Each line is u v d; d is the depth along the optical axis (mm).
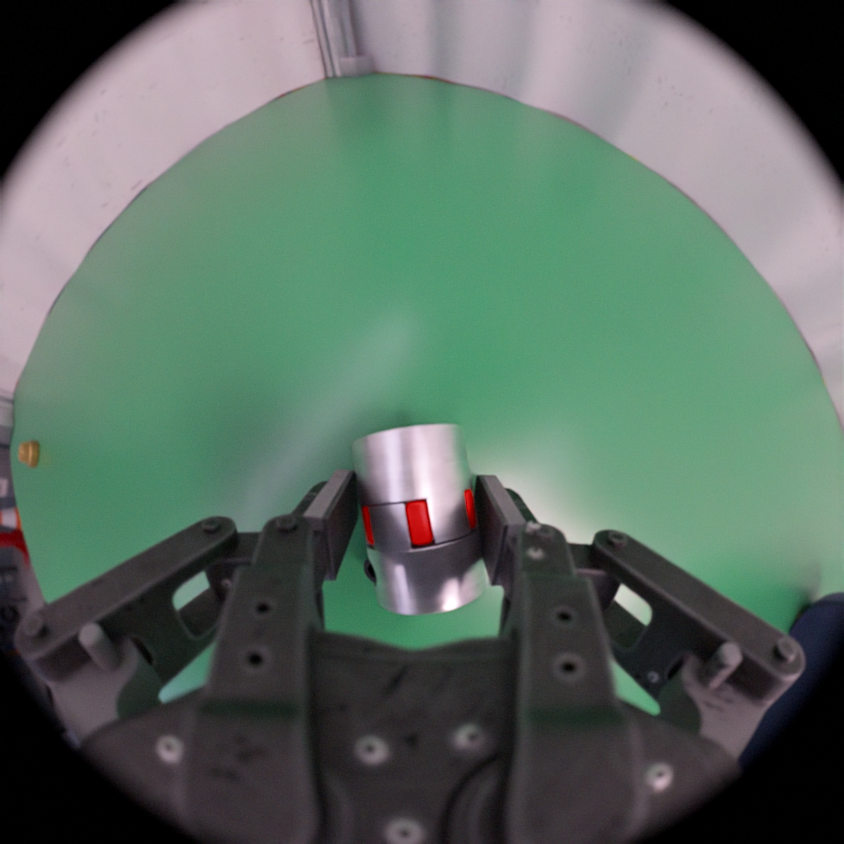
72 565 103
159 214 176
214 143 209
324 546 69
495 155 169
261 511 117
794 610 77
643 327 134
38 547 102
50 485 117
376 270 142
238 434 124
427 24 145
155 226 171
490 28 124
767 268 141
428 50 190
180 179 191
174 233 164
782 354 132
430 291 138
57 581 97
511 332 133
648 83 94
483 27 126
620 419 123
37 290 135
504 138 178
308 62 208
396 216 151
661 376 127
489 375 128
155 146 167
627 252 146
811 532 93
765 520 104
